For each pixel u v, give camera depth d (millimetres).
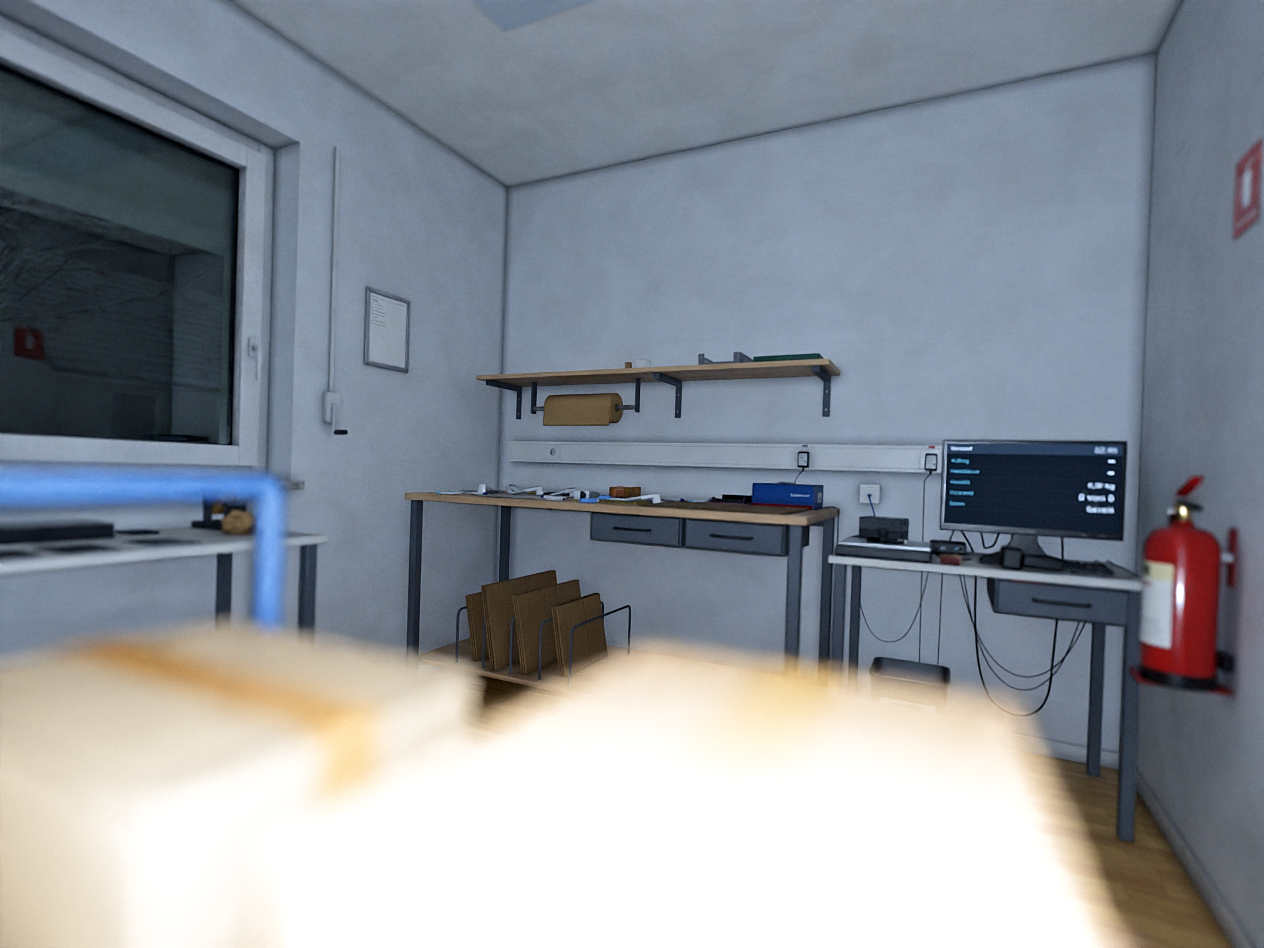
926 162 2643
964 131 2582
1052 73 2444
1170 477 1992
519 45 2383
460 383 3306
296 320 2468
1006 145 2516
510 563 3575
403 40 2377
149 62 1992
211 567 2213
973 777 283
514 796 254
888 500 2701
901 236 2684
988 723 348
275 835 344
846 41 2303
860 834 235
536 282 3507
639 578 3218
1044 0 2077
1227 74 1679
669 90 2633
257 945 337
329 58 2497
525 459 3458
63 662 476
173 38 2051
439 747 456
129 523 1986
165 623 2088
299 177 2459
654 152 3147
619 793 259
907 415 2670
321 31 2342
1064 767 2346
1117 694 2349
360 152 2706
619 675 409
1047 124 2456
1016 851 227
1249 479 1471
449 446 3249
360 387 2747
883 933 184
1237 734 1483
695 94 2655
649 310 3202
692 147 3087
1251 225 1504
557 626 2771
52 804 316
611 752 297
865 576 2740
